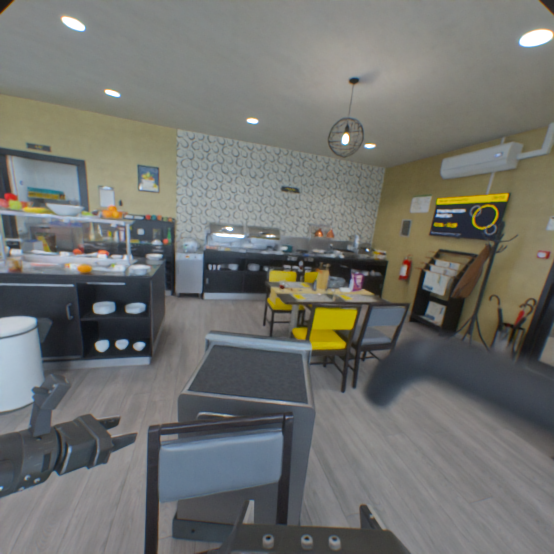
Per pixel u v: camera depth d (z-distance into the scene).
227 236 4.608
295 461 1.072
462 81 2.333
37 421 0.413
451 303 3.802
